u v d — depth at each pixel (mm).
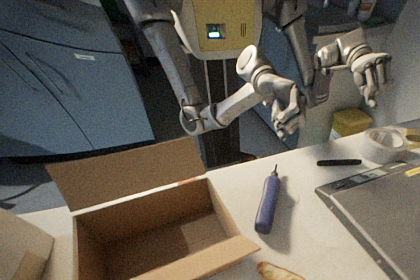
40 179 1682
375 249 384
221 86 1131
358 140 659
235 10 792
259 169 551
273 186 467
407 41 1462
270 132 2290
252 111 2550
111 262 370
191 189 399
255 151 2068
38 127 1584
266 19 1703
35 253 358
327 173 555
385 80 570
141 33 2974
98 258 351
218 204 379
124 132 1785
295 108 460
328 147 628
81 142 1714
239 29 832
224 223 391
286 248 410
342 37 669
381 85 561
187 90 775
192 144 392
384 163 583
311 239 426
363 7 1517
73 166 332
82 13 1349
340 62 685
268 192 456
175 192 387
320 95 907
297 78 1574
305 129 1783
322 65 695
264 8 837
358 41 652
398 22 1489
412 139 672
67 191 328
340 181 504
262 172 544
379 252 371
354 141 654
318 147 625
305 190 512
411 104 1517
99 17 1367
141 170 362
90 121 1644
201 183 400
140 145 1982
